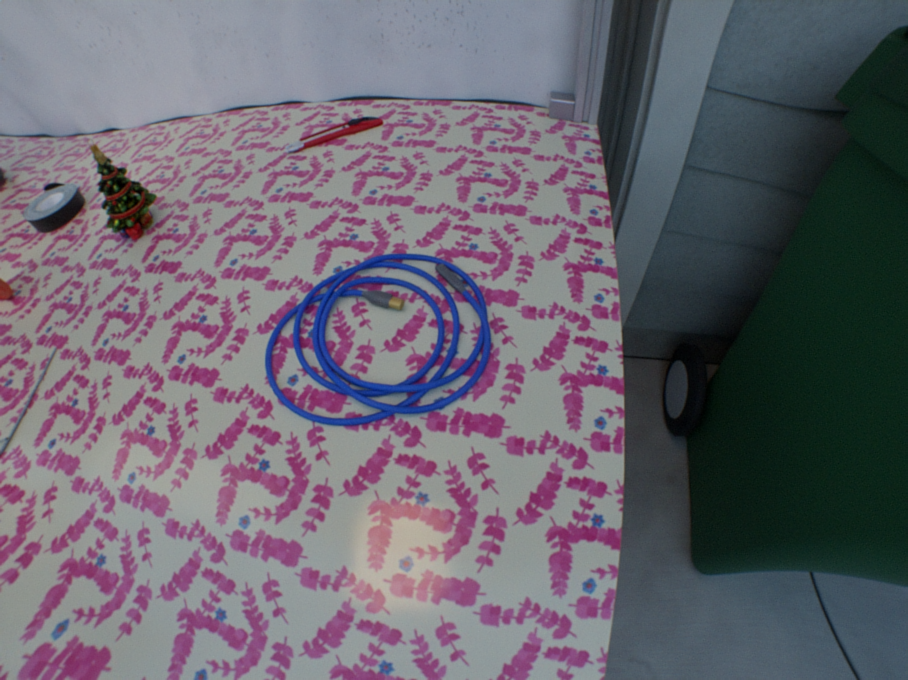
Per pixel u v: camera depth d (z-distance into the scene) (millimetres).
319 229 531
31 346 452
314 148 646
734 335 1145
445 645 276
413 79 695
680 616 864
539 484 346
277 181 600
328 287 476
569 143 624
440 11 584
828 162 658
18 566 301
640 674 795
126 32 642
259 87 735
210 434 380
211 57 681
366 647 275
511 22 587
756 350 760
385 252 502
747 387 788
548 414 381
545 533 323
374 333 438
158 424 386
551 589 297
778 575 883
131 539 317
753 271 940
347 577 308
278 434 380
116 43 660
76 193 619
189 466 361
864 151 444
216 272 501
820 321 537
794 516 545
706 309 1085
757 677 766
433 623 287
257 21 618
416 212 539
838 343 490
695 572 925
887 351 407
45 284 523
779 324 670
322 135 656
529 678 257
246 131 708
